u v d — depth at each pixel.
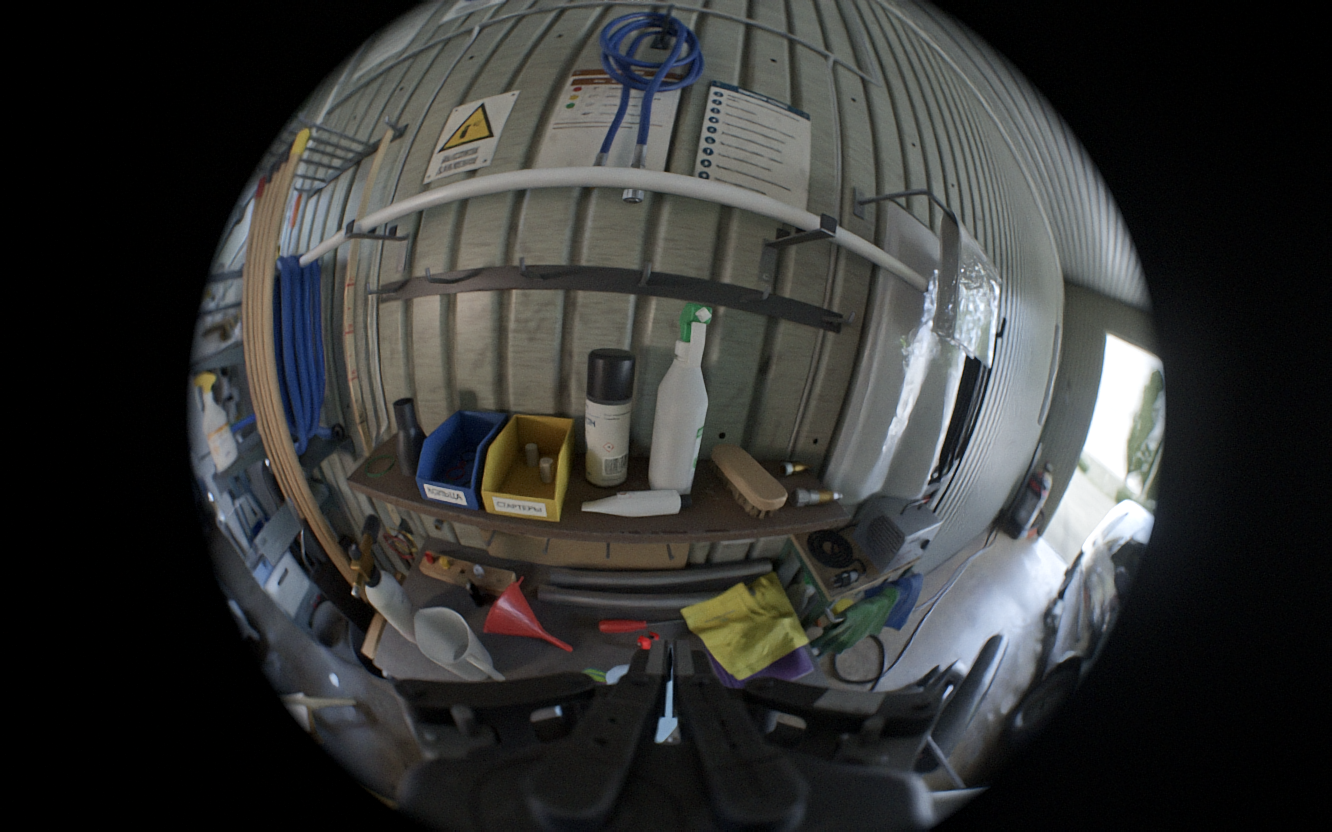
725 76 0.246
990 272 0.263
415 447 0.326
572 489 0.406
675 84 0.228
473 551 0.558
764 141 0.325
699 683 0.057
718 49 0.199
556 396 0.469
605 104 0.260
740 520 0.395
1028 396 0.917
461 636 0.336
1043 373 0.948
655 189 0.246
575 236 0.378
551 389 0.459
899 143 0.314
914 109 0.225
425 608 0.348
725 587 0.619
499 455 0.366
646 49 0.191
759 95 0.270
